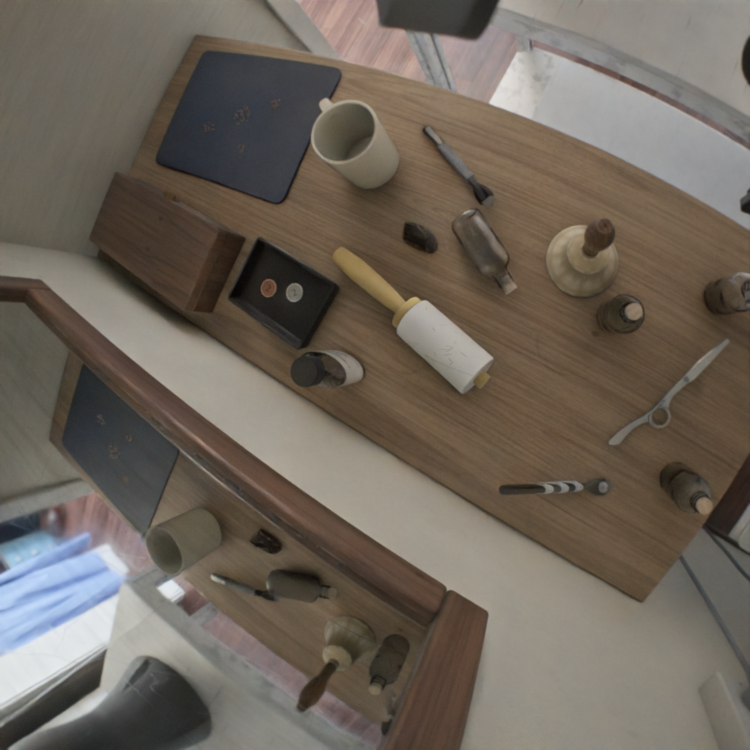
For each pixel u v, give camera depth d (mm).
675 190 411
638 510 446
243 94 591
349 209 548
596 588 442
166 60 624
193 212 579
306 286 571
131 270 609
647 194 423
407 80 510
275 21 758
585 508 468
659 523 437
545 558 464
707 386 413
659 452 436
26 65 433
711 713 265
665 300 426
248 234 603
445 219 507
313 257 570
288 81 564
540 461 485
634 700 270
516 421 492
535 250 473
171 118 650
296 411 536
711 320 408
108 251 627
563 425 474
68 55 478
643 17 407
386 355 543
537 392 482
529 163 468
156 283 591
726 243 395
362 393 557
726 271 397
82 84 526
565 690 262
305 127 558
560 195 459
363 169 470
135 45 559
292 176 569
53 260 597
